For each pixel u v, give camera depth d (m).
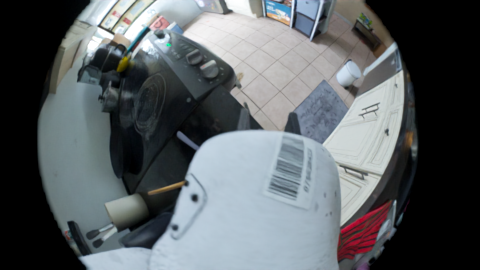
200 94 0.242
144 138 0.308
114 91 0.385
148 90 0.318
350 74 0.545
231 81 0.261
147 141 0.301
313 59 0.885
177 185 0.246
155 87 0.303
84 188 0.163
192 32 1.490
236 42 1.199
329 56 0.798
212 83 0.248
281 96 1.023
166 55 0.303
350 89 0.723
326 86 0.844
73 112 0.199
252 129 0.209
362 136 0.322
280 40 1.012
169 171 0.272
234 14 1.236
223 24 1.287
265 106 1.073
